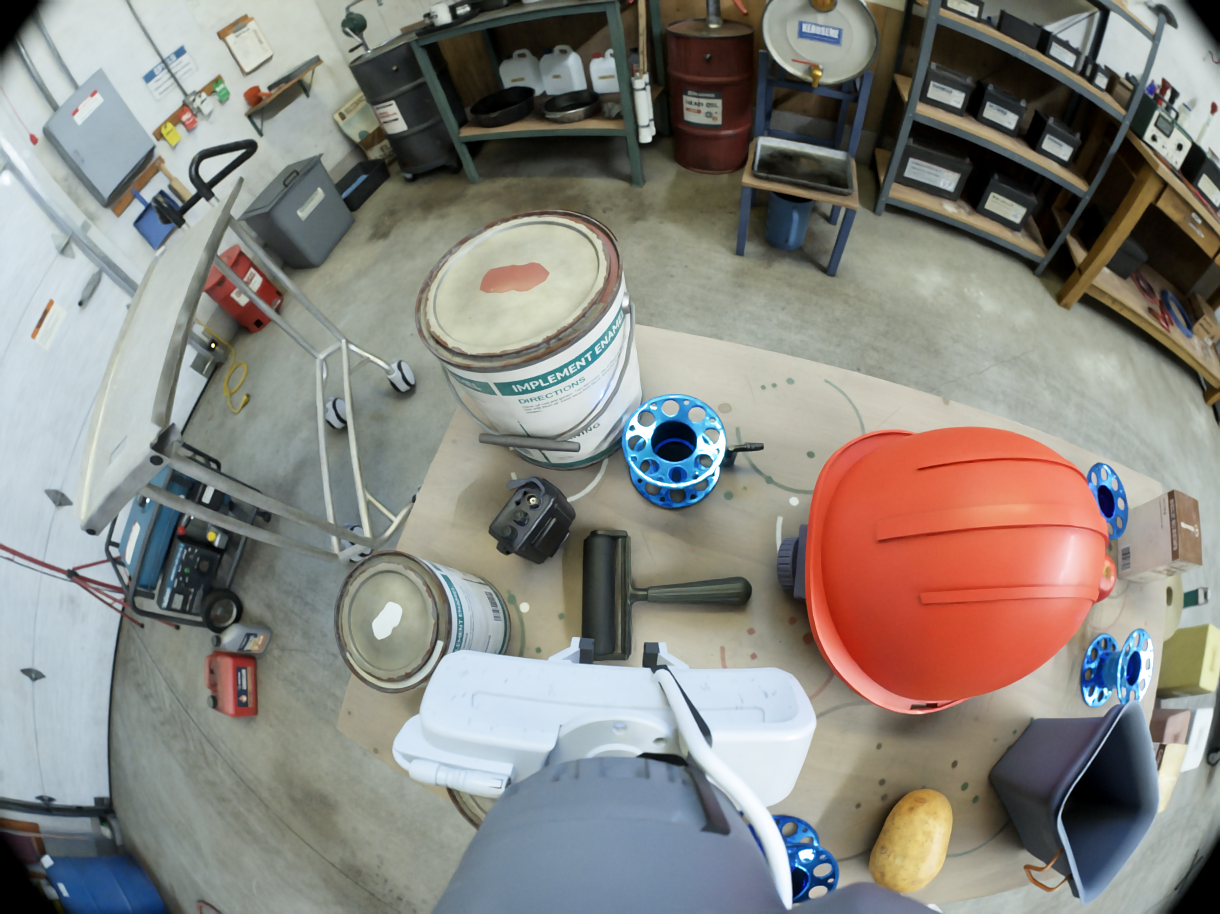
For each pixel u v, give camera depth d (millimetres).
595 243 296
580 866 72
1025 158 901
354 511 1293
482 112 1716
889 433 330
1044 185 1176
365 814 885
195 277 469
